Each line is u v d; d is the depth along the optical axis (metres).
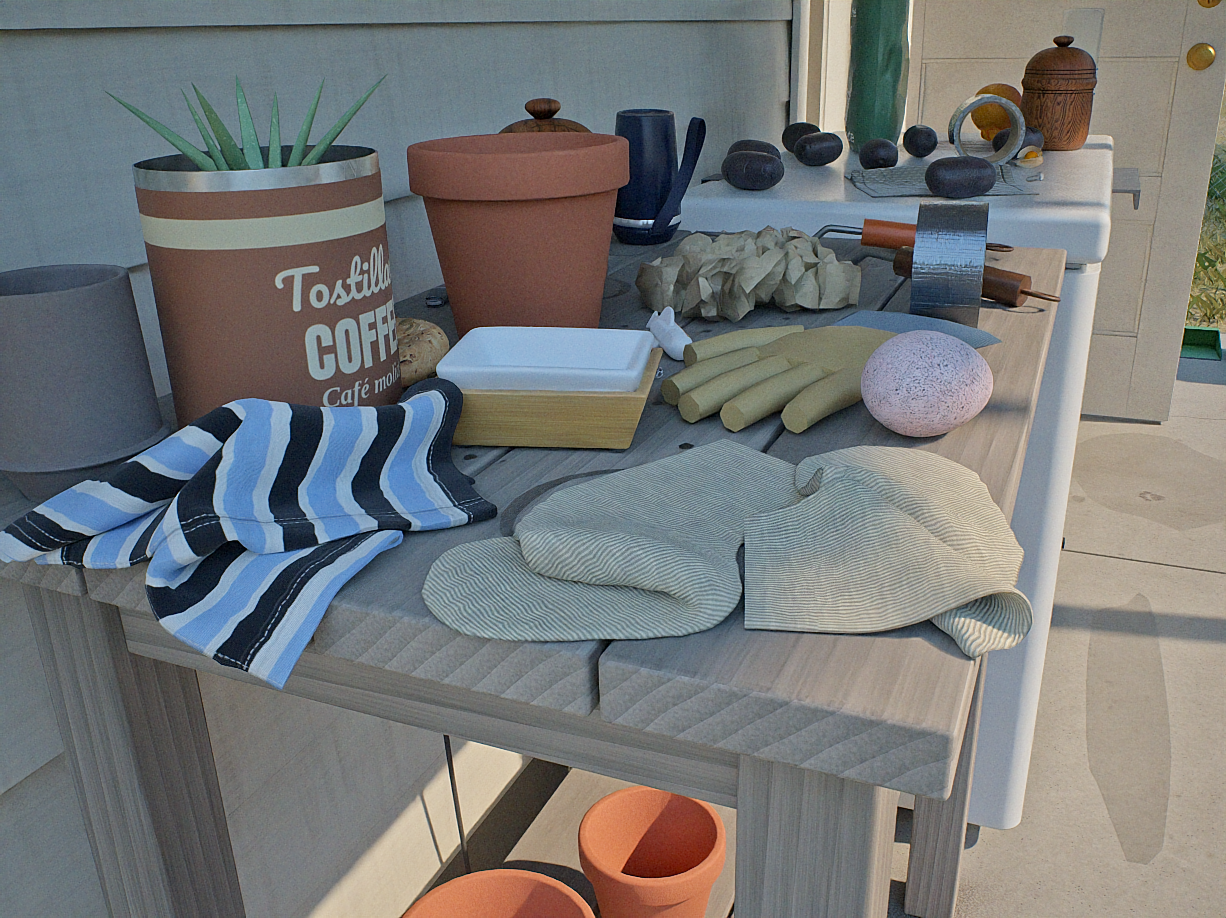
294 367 0.566
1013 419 0.636
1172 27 2.619
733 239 0.863
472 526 0.518
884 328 0.744
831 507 0.478
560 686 0.419
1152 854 1.440
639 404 0.578
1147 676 1.831
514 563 0.469
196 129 0.770
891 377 0.580
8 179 0.639
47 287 0.574
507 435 0.602
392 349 0.618
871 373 0.590
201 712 0.670
